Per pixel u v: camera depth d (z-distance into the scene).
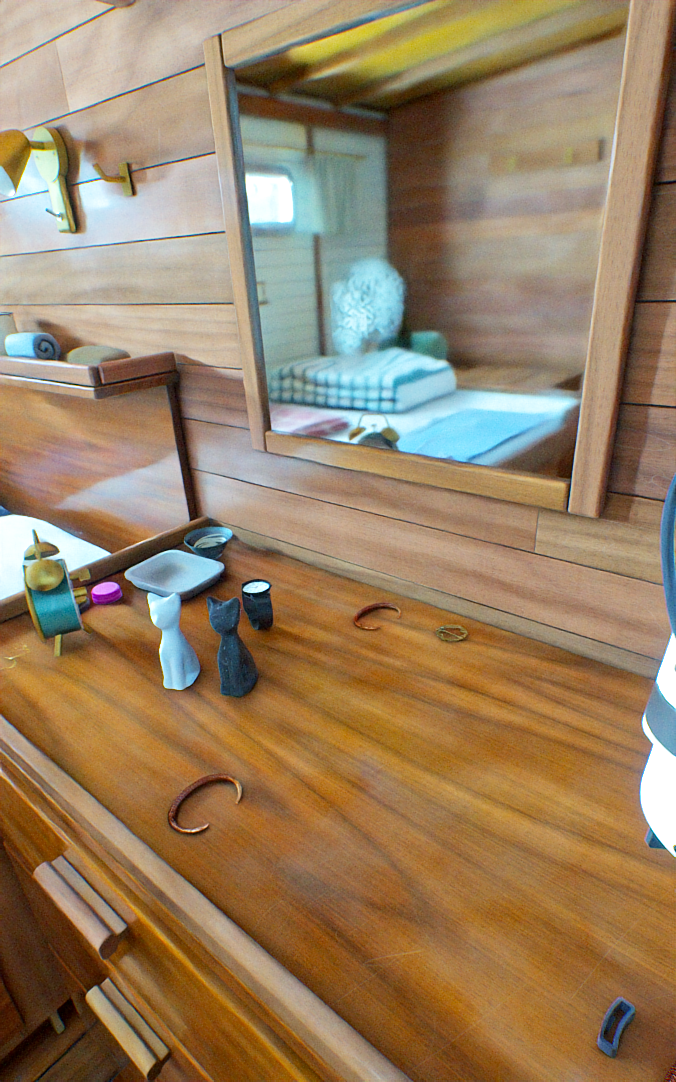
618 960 0.406
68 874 0.609
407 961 0.413
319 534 0.924
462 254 0.612
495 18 0.517
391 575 0.862
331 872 0.476
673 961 0.403
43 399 1.285
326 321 0.750
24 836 0.732
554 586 0.701
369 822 0.515
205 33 0.718
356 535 0.874
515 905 0.443
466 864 0.475
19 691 0.706
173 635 0.674
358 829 0.510
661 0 0.440
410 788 0.546
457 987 0.396
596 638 0.692
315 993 0.398
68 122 0.932
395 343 0.700
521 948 0.416
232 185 0.750
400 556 0.835
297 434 0.857
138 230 0.924
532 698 0.645
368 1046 0.343
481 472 0.681
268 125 0.698
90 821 0.499
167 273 0.919
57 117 0.944
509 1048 0.365
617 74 0.480
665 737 0.282
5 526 1.293
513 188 0.559
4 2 0.922
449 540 0.772
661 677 0.292
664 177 0.494
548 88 0.512
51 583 0.708
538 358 0.603
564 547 0.674
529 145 0.537
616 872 0.462
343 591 0.874
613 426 0.577
